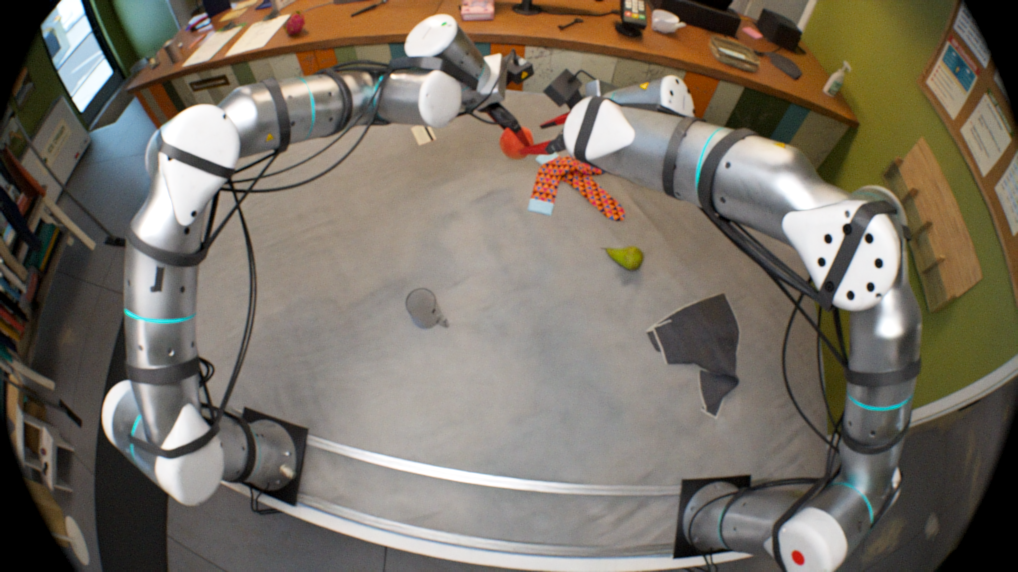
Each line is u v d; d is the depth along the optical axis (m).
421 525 0.664
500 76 0.660
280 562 1.115
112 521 0.963
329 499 0.673
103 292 1.628
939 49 0.513
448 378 0.813
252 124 0.415
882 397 0.273
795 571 0.306
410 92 0.567
